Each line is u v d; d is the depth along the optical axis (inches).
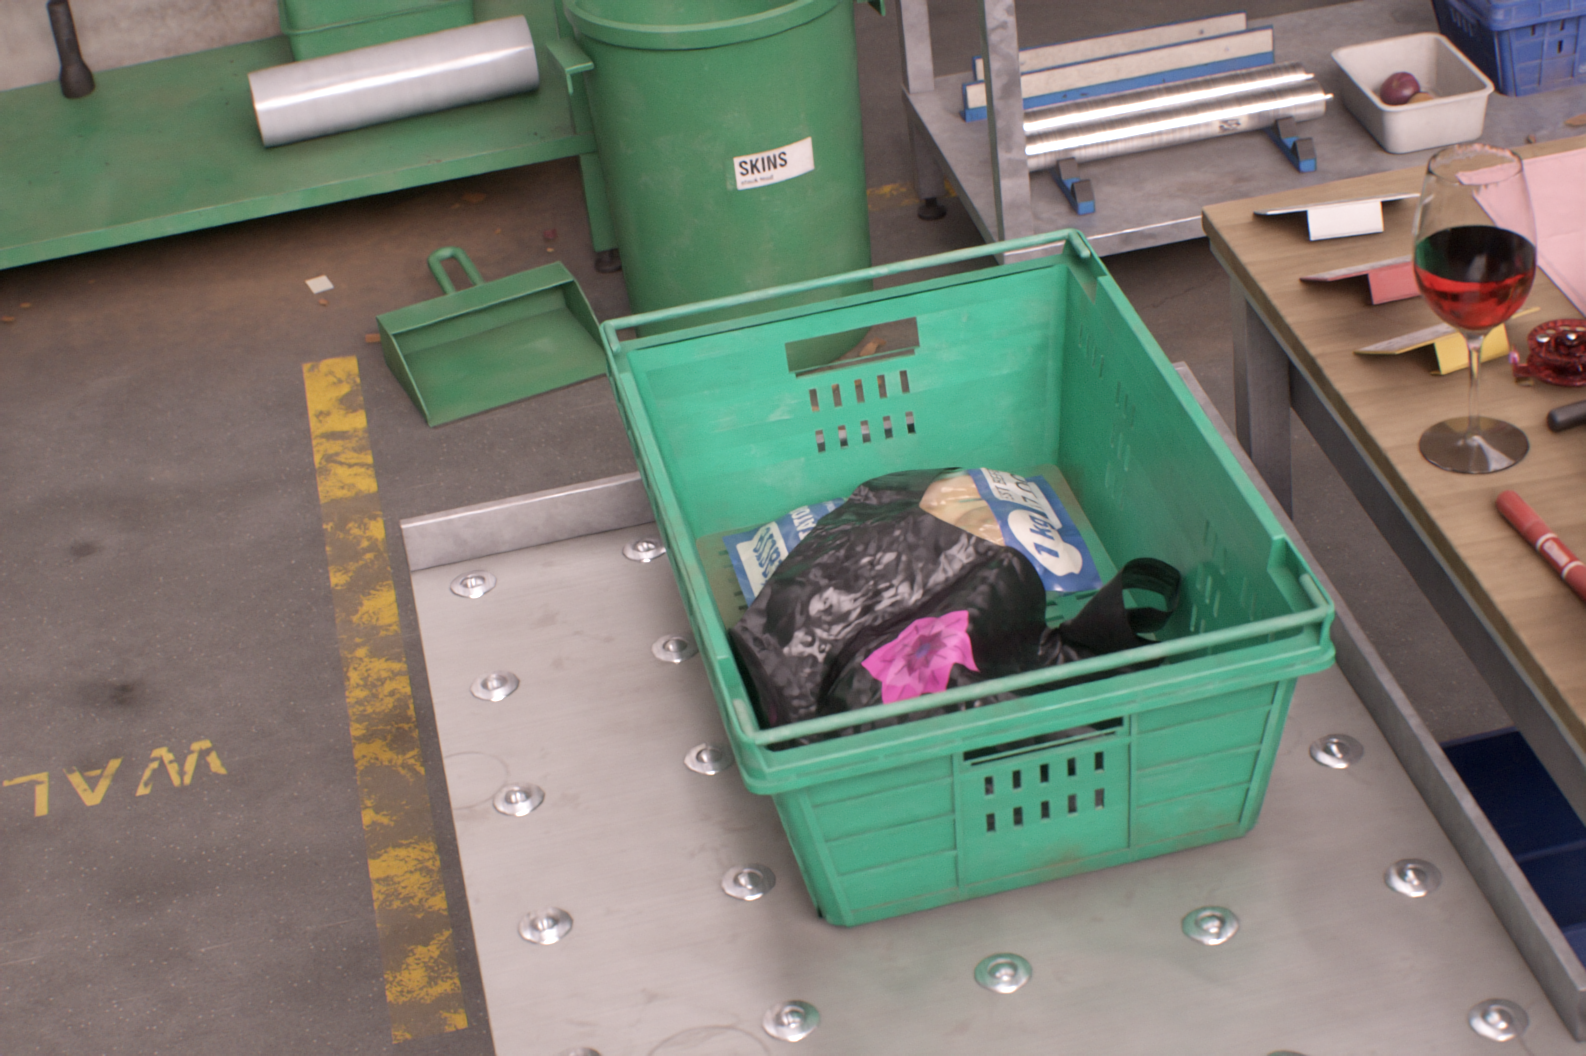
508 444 152.71
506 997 79.38
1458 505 80.47
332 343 164.33
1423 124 150.19
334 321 166.52
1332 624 87.23
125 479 154.37
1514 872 76.03
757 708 84.26
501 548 97.97
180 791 130.58
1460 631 86.73
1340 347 88.32
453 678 92.31
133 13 178.76
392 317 159.60
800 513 92.80
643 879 82.93
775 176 148.33
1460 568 78.65
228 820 128.39
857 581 89.17
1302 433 144.71
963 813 78.04
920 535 89.90
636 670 91.52
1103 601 85.82
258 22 180.66
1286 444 99.71
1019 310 95.62
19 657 141.22
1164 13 189.27
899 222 168.62
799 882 82.03
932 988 77.72
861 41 190.84
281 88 163.55
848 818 77.16
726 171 147.67
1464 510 80.23
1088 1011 76.25
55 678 139.33
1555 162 96.73
